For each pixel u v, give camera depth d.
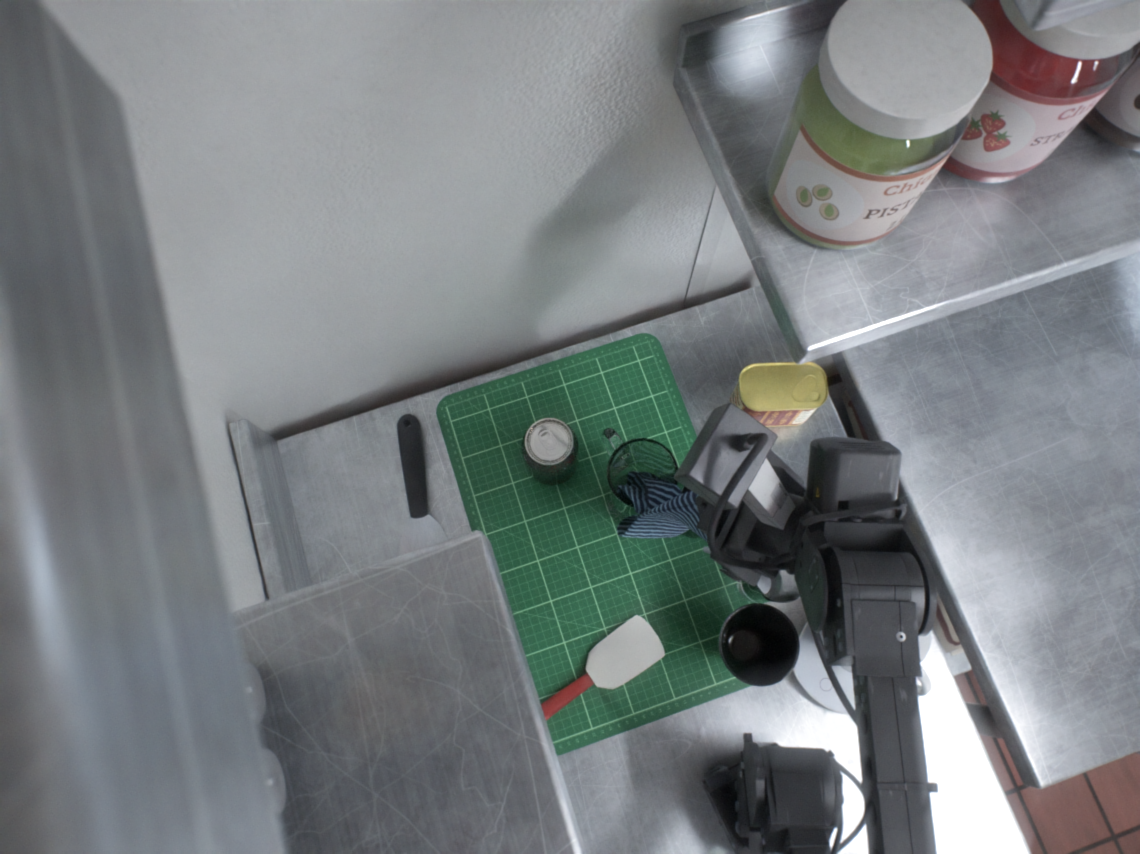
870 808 0.532
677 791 0.930
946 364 1.065
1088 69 0.538
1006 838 0.913
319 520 1.017
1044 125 0.543
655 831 0.919
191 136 0.561
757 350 1.073
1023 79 0.536
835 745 0.942
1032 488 1.020
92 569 0.055
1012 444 1.036
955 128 0.525
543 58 0.604
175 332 0.788
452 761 0.381
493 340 1.060
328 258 0.757
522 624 0.979
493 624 0.398
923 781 0.517
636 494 0.871
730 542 0.696
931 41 0.473
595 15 0.581
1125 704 0.950
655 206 0.870
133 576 0.060
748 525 0.693
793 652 0.877
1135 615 0.978
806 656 0.950
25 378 0.055
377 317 0.896
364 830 0.374
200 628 0.068
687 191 0.862
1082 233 0.607
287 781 0.380
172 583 0.066
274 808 0.071
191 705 0.063
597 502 1.018
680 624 0.977
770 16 0.625
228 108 0.549
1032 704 0.952
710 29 0.617
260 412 1.029
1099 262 0.622
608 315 1.109
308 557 1.005
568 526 1.010
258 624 0.399
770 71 0.647
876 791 0.518
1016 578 0.991
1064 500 1.016
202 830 0.058
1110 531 1.005
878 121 0.469
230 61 0.513
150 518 0.066
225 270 0.721
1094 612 0.979
